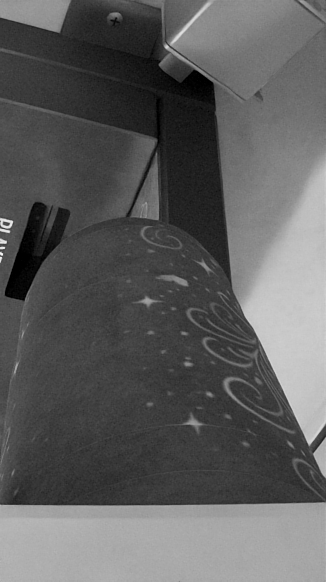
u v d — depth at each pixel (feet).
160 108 1.364
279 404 0.611
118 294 0.664
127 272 0.693
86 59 1.371
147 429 0.533
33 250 1.586
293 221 1.663
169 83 1.399
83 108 1.303
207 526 0.360
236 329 0.664
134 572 0.331
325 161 1.573
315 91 1.477
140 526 0.360
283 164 1.576
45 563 0.336
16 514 0.371
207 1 1.254
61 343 0.643
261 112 1.503
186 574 0.329
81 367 0.607
